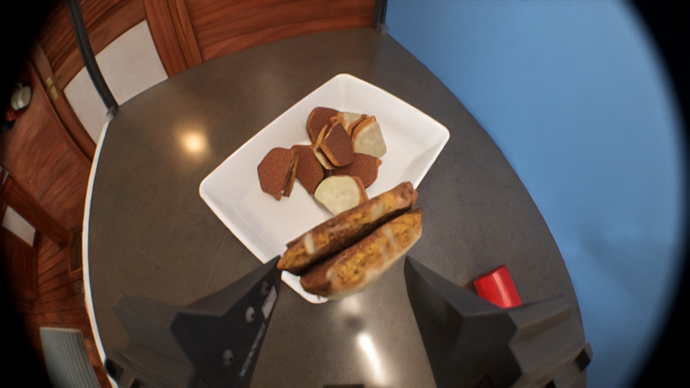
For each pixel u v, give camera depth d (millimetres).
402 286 316
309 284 91
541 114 317
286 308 295
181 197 359
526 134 367
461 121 476
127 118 452
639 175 128
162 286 287
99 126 636
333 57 560
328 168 327
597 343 195
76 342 536
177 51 626
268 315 99
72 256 786
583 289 278
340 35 626
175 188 366
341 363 264
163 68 654
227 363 62
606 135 192
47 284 614
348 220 103
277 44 591
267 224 339
